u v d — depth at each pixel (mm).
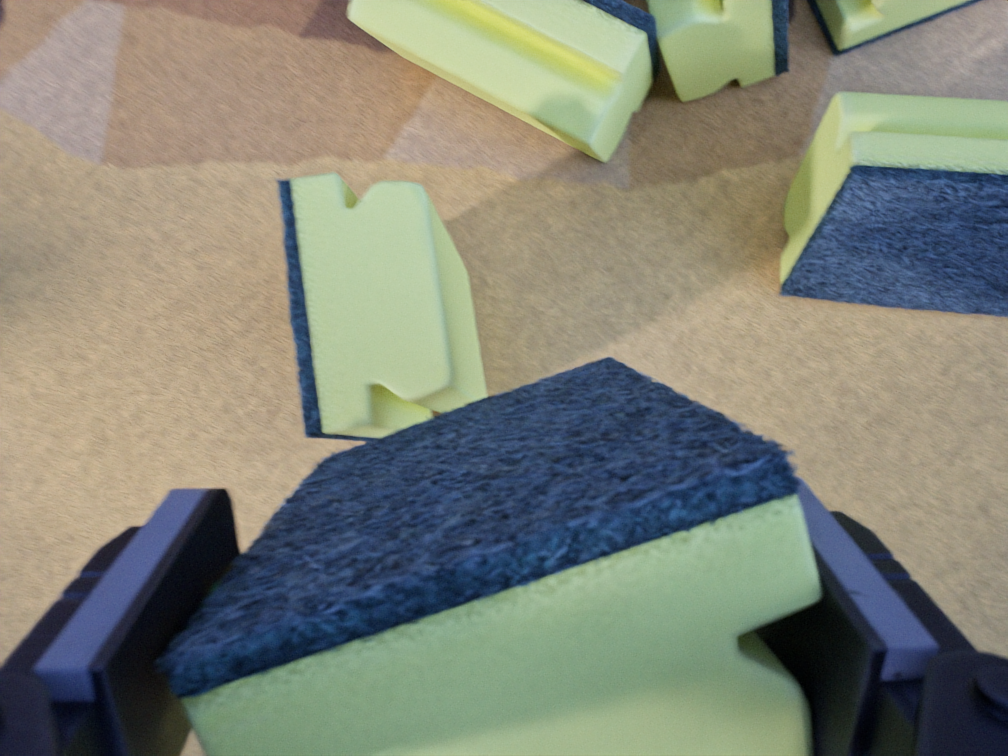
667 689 82
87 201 307
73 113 313
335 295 198
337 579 85
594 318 288
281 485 291
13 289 307
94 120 312
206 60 311
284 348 295
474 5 244
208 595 95
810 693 86
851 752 77
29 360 303
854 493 274
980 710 63
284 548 104
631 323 287
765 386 281
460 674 80
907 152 216
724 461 82
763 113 291
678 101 294
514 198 295
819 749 83
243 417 294
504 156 297
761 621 82
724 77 279
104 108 312
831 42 288
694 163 291
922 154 215
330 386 196
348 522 107
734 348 283
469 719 81
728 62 267
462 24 242
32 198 309
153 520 94
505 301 291
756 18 242
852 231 236
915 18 281
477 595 79
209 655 78
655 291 286
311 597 82
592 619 80
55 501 298
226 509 104
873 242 240
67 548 296
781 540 80
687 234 287
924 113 227
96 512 296
